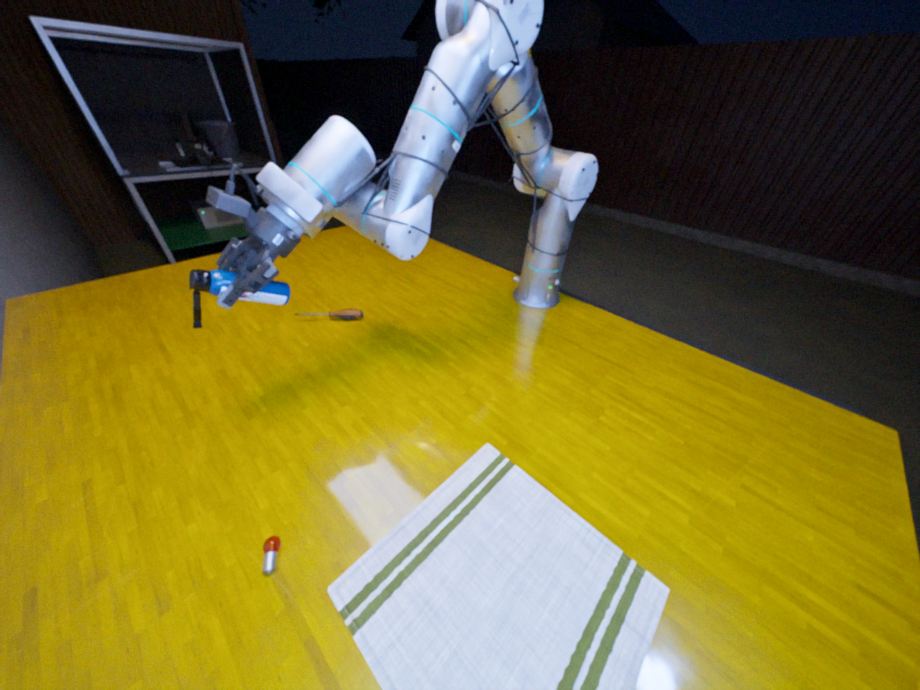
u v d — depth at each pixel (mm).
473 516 510
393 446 605
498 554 469
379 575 442
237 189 3934
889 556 493
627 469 589
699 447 634
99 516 488
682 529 510
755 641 407
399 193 571
